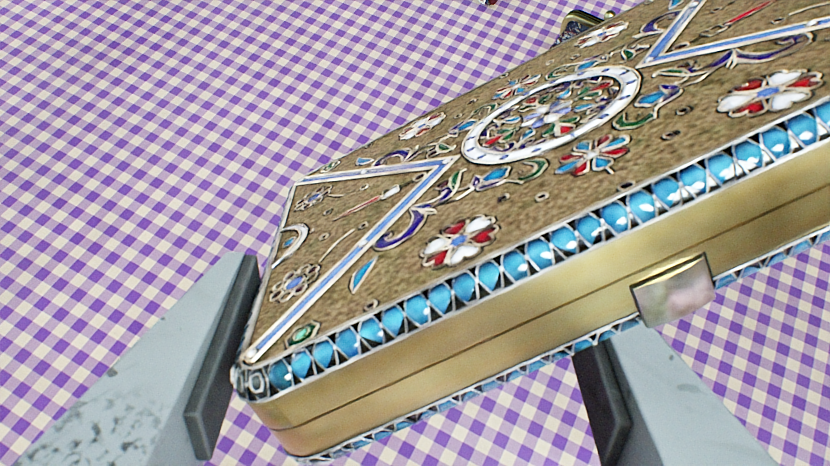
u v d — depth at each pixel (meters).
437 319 0.069
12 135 0.513
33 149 0.507
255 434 0.396
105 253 0.460
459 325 0.070
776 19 0.088
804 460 0.404
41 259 0.455
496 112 0.110
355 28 0.600
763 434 0.411
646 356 0.080
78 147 0.510
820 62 0.072
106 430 0.065
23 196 0.482
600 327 0.072
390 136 0.131
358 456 0.392
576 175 0.076
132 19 0.592
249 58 0.572
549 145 0.087
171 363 0.075
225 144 0.518
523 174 0.084
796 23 0.083
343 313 0.075
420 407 0.075
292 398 0.072
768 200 0.066
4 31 0.576
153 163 0.505
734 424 0.070
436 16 0.615
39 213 0.475
